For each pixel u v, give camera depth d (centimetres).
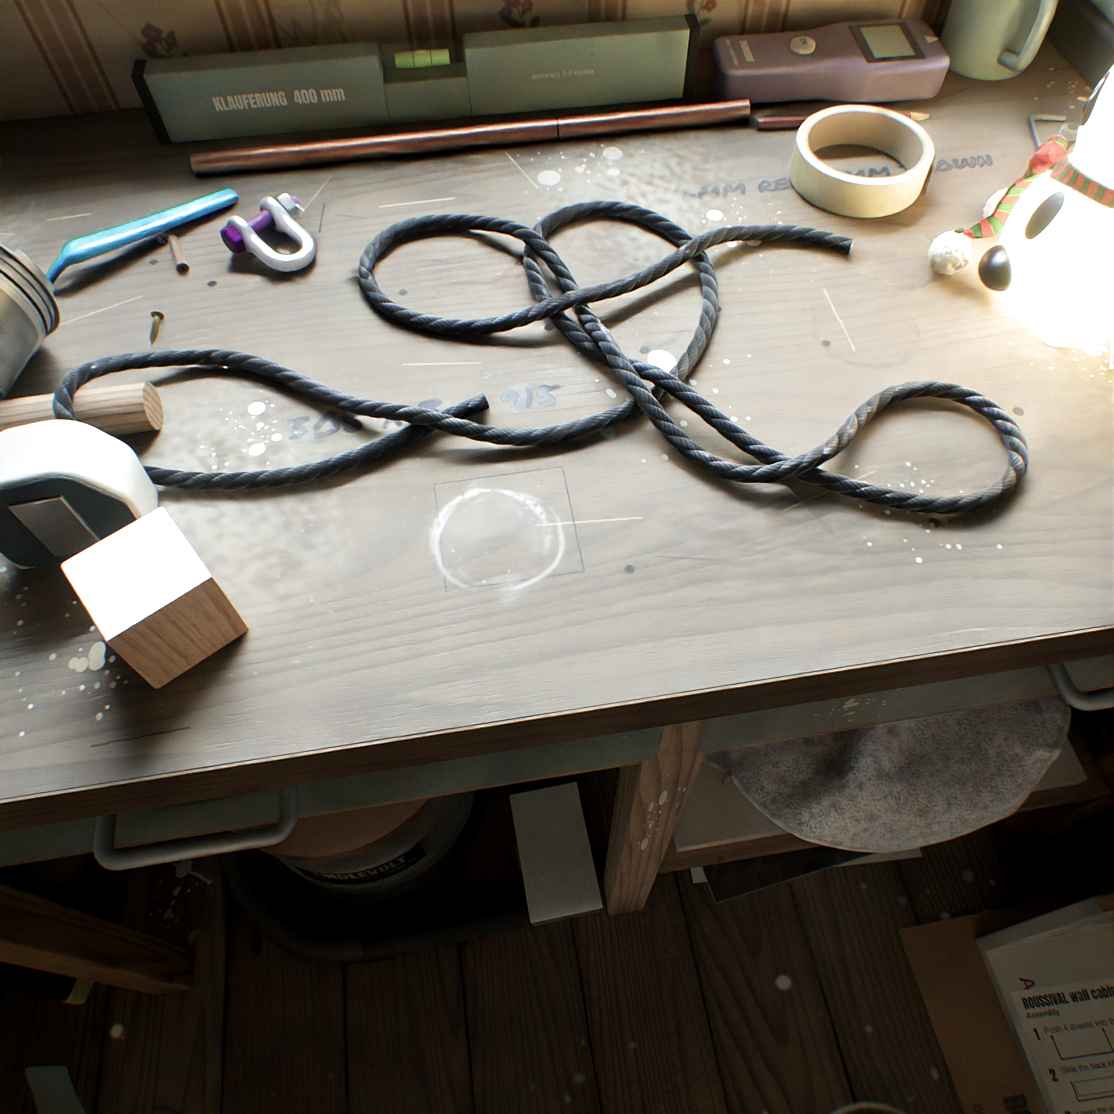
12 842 49.6
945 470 45.7
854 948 106.3
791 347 50.7
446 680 39.7
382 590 42.4
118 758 38.0
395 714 38.9
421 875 107.0
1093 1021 100.0
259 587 42.6
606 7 65.3
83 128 64.0
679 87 63.9
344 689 39.6
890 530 43.7
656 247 55.7
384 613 41.7
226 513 45.0
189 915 109.7
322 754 38.2
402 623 41.4
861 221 56.7
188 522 44.7
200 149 62.3
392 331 52.0
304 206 58.6
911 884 110.2
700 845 88.6
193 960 106.3
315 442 47.5
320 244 56.4
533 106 63.7
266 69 59.2
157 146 62.6
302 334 52.0
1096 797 92.9
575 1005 103.5
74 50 62.0
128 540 37.9
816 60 62.3
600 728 41.1
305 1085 99.6
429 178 60.0
